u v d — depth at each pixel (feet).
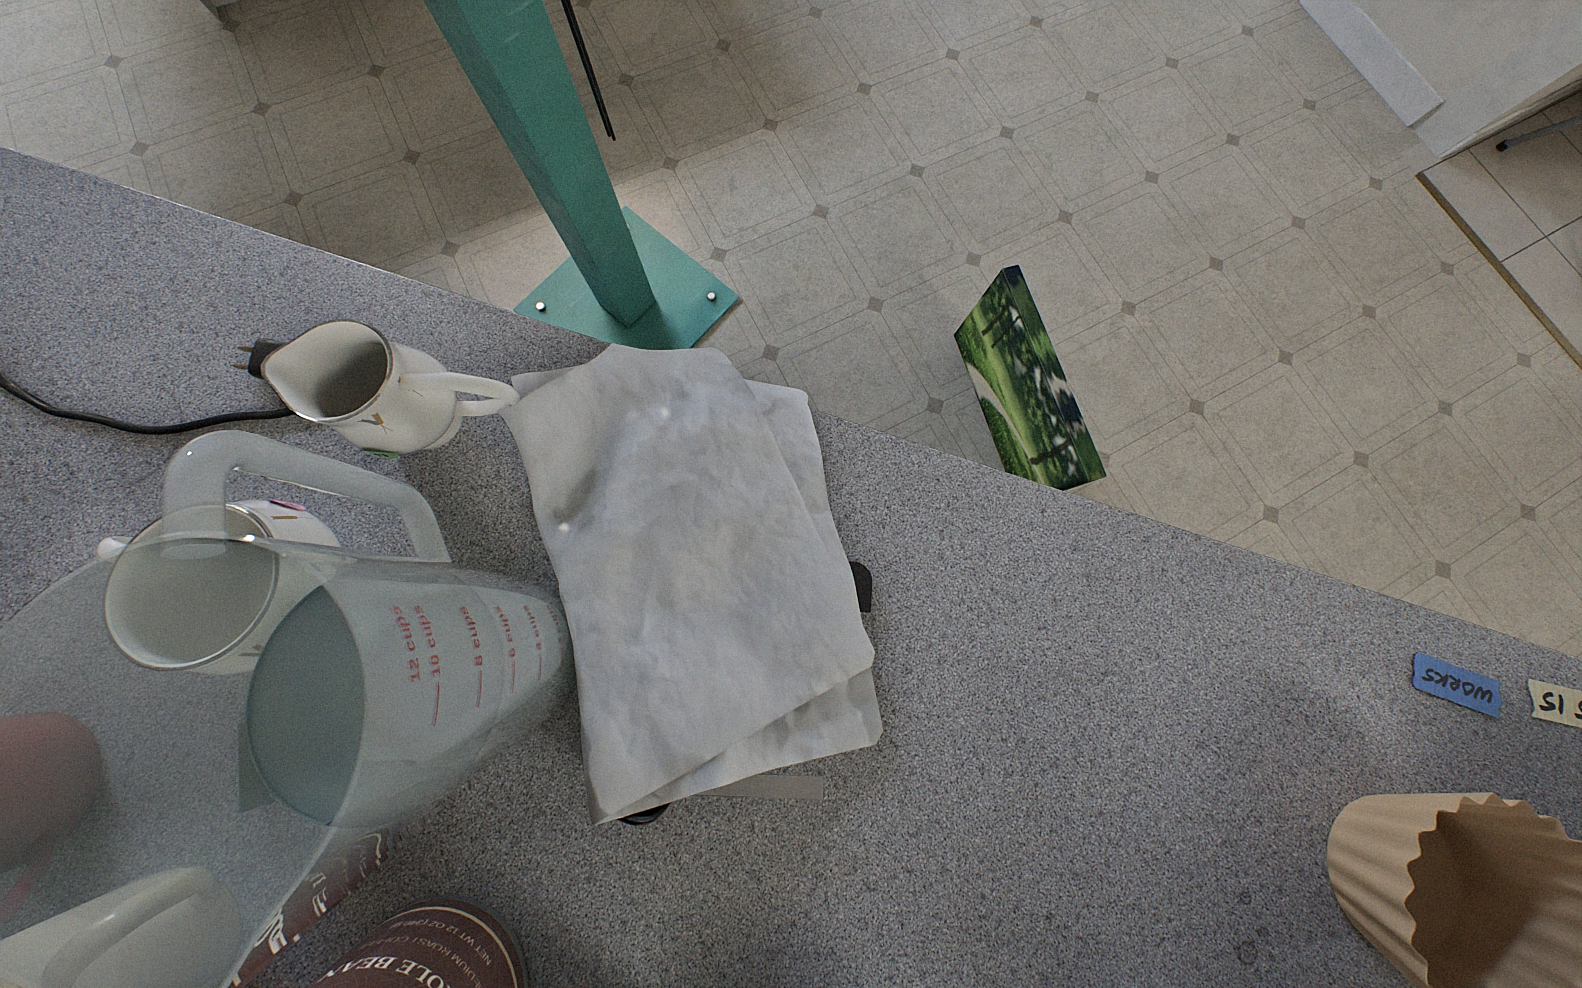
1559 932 1.011
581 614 1.061
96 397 1.227
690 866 1.072
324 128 4.858
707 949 1.041
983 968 1.057
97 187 1.349
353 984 0.795
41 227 1.317
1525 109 5.261
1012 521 1.270
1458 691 1.227
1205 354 4.782
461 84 5.044
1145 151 5.271
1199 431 4.606
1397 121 5.526
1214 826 1.138
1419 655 1.241
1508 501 4.601
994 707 1.171
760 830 1.093
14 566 1.136
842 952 1.051
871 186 5.013
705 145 5.025
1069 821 1.126
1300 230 5.147
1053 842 1.115
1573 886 0.997
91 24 4.989
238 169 4.718
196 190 4.650
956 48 5.451
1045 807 1.130
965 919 1.075
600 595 1.072
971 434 4.493
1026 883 1.095
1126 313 4.838
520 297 4.572
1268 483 4.527
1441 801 1.010
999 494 1.283
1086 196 5.111
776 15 5.431
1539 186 5.422
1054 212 5.050
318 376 1.053
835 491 1.265
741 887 1.068
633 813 0.999
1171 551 1.273
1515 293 5.105
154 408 1.228
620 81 5.145
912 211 4.973
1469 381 4.856
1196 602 1.247
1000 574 1.239
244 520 1.085
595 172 3.102
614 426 1.213
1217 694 1.202
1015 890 1.091
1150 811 1.139
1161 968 1.073
